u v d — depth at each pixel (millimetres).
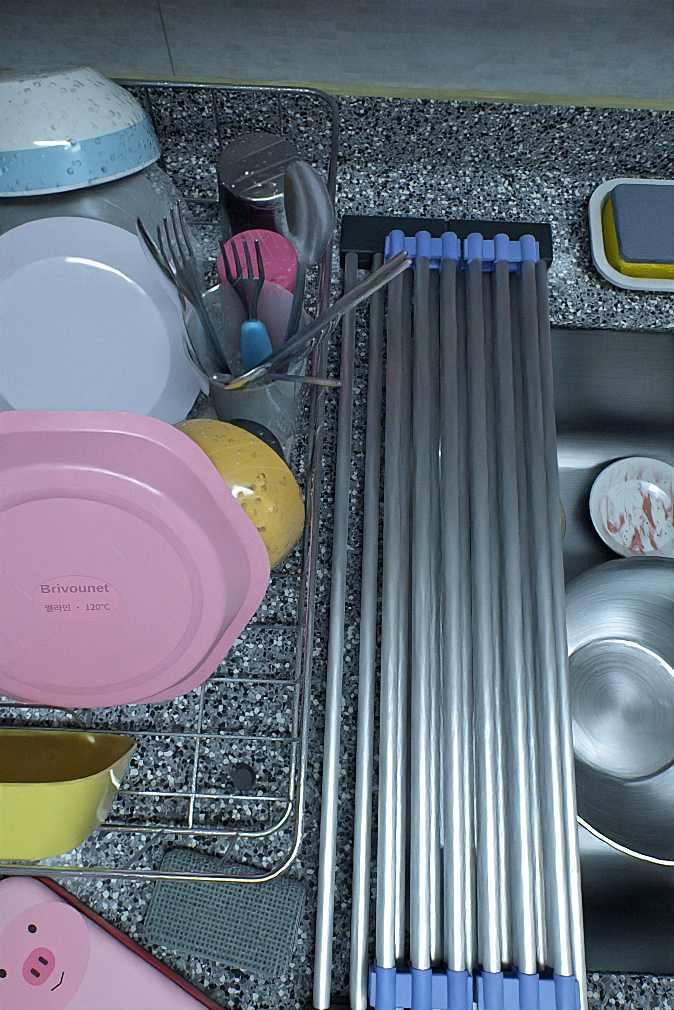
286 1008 419
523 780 416
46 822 336
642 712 673
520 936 394
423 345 500
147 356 460
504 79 530
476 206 592
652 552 707
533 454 478
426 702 429
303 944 429
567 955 390
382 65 523
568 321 563
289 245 470
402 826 430
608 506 728
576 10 478
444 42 504
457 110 549
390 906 396
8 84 404
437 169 602
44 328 446
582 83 530
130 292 444
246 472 397
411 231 555
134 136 429
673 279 560
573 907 417
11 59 531
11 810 331
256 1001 420
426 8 481
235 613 415
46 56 528
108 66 534
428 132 570
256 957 413
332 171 455
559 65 517
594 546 721
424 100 542
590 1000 423
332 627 465
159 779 455
